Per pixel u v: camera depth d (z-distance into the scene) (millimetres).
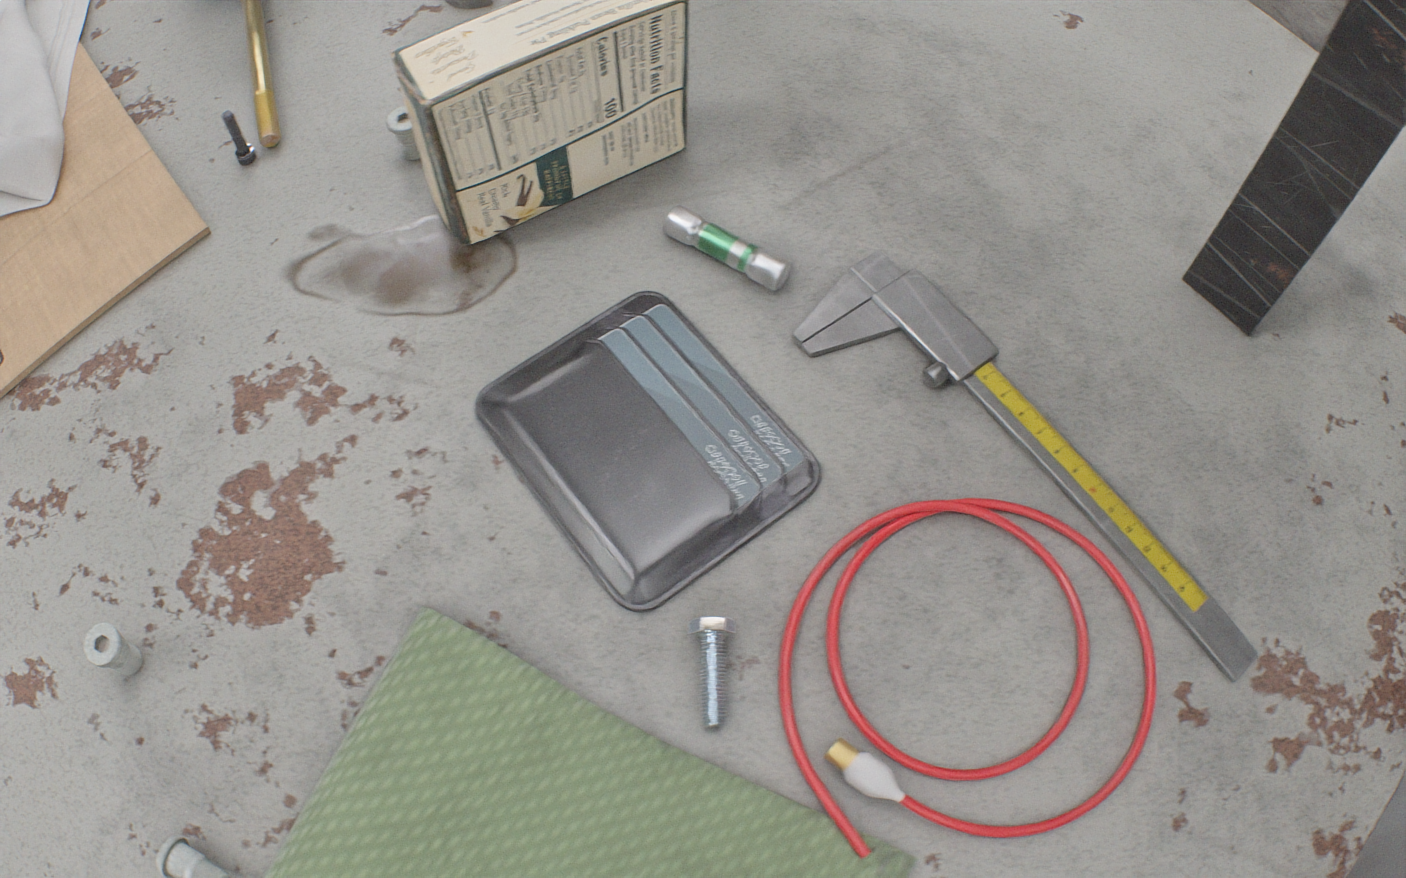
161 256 394
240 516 343
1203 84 461
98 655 293
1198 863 285
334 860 276
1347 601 328
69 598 326
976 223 409
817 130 433
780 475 348
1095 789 300
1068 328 384
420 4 477
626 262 397
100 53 473
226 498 346
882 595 332
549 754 301
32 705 305
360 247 401
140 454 354
